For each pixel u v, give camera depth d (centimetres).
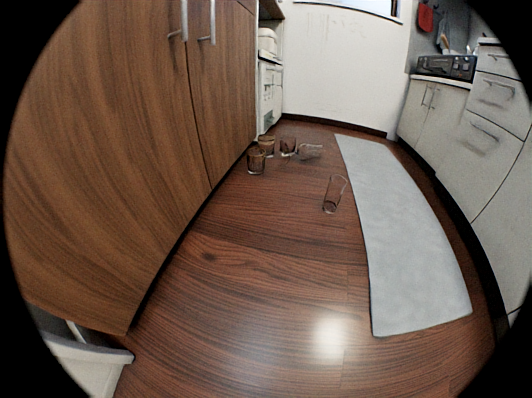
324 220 47.2
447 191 51.2
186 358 18.0
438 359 11.2
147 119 19.6
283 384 16.0
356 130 120.6
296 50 90.7
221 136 46.0
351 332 23.2
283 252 39.0
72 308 6.6
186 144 31.4
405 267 32.7
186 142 31.2
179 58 20.8
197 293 29.4
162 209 27.3
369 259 36.0
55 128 5.6
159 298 26.7
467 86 27.7
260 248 39.7
